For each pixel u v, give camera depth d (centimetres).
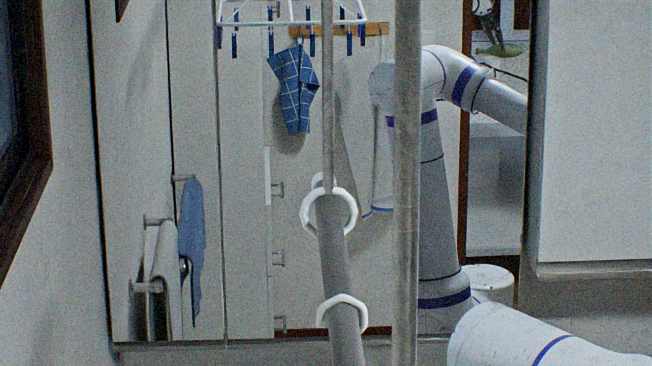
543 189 228.8
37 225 173.3
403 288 61.7
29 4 172.9
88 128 225.5
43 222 178.1
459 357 170.7
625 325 265.5
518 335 166.1
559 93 223.0
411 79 58.3
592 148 226.6
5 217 159.5
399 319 62.4
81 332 210.9
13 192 165.0
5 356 149.5
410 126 59.1
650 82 223.0
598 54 220.9
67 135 201.5
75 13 211.8
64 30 199.9
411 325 62.5
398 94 58.7
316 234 142.6
